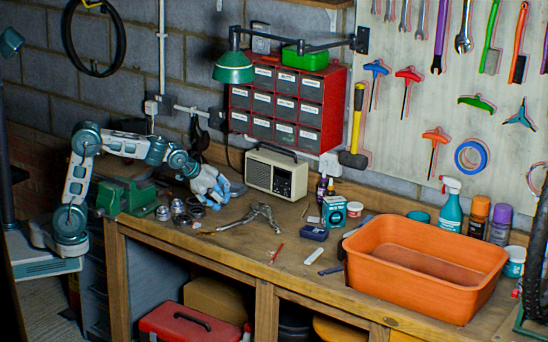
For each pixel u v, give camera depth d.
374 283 2.467
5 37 2.485
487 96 2.631
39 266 2.610
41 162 4.200
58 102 3.966
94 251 3.456
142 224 2.928
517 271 2.608
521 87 2.552
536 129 2.566
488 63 2.546
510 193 2.690
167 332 3.197
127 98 3.668
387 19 2.755
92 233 3.425
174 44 3.403
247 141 3.338
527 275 1.996
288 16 3.032
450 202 2.764
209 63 3.325
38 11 3.850
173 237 2.853
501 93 2.599
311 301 2.622
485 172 2.722
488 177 2.721
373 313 2.446
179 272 3.668
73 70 3.827
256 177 3.172
